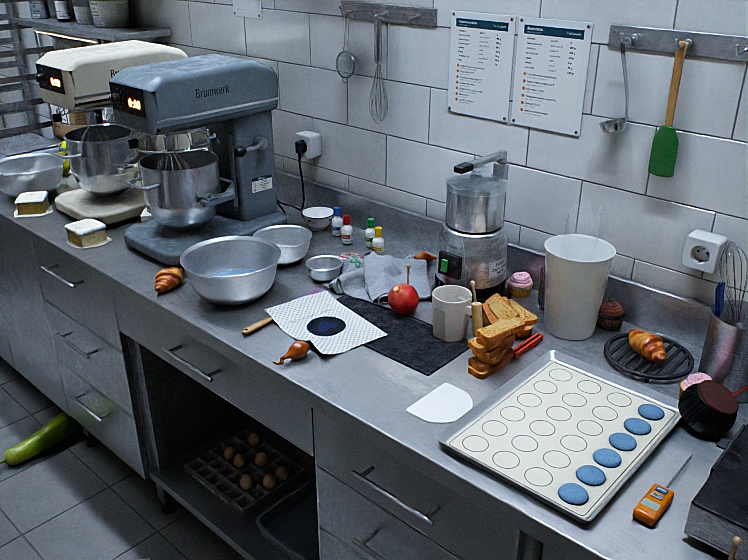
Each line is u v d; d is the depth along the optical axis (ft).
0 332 9.237
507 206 5.938
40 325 8.084
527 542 3.959
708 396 4.149
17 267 7.988
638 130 4.985
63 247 6.715
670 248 5.102
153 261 6.437
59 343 7.847
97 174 7.083
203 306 5.671
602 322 5.333
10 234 7.801
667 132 4.730
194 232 6.621
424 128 6.267
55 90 6.710
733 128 4.565
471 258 5.337
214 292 5.467
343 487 4.916
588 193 5.400
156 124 5.793
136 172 7.374
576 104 5.224
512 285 5.790
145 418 7.166
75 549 7.245
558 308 5.133
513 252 5.973
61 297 7.362
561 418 4.360
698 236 4.808
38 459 8.479
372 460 4.585
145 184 6.265
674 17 4.590
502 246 5.399
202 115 6.078
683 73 4.659
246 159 6.661
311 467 7.501
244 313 5.570
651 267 5.247
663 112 4.828
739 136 4.551
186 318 5.495
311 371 4.842
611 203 5.299
